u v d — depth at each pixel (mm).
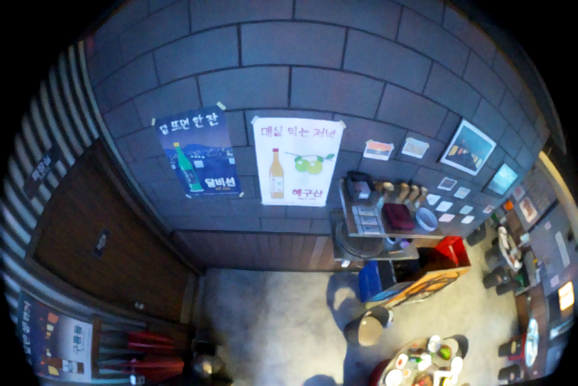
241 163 906
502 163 629
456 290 2155
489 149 595
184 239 1620
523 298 1531
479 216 1203
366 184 931
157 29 219
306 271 2288
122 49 209
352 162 894
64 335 221
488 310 1858
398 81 486
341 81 535
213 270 2252
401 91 522
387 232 821
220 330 1836
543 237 1171
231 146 814
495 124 443
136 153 742
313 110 663
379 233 807
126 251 944
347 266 2155
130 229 990
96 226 650
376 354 1730
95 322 478
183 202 1156
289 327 1923
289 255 1875
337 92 579
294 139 787
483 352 1423
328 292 2179
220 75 498
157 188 1012
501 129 442
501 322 1640
